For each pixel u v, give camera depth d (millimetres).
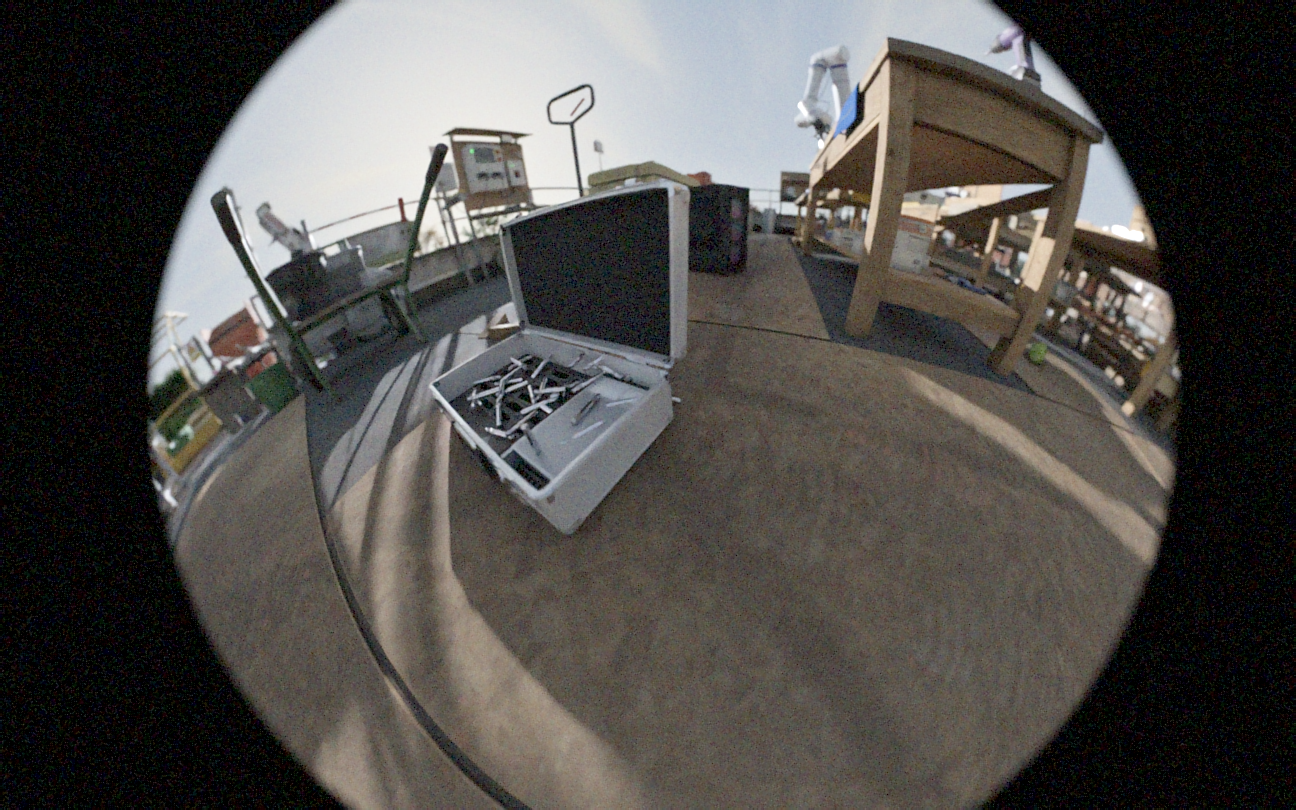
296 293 437
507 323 1006
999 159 249
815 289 1150
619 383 446
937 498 271
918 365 554
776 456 376
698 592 239
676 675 175
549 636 202
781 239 3659
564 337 512
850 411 438
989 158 275
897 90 259
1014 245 1235
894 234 490
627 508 327
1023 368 518
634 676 175
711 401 490
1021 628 96
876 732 95
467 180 1745
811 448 381
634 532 300
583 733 130
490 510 323
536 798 72
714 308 899
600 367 466
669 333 392
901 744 76
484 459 327
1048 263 264
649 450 404
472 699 137
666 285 352
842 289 1178
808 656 171
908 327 786
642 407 348
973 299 469
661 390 383
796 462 363
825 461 358
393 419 528
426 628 184
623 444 337
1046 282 292
